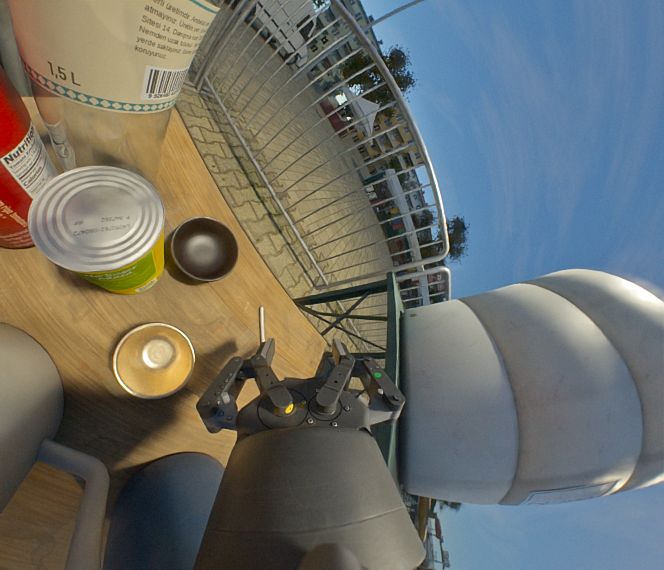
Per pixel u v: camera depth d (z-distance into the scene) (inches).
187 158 5.50
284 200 46.88
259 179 38.02
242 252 8.57
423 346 11.06
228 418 2.03
